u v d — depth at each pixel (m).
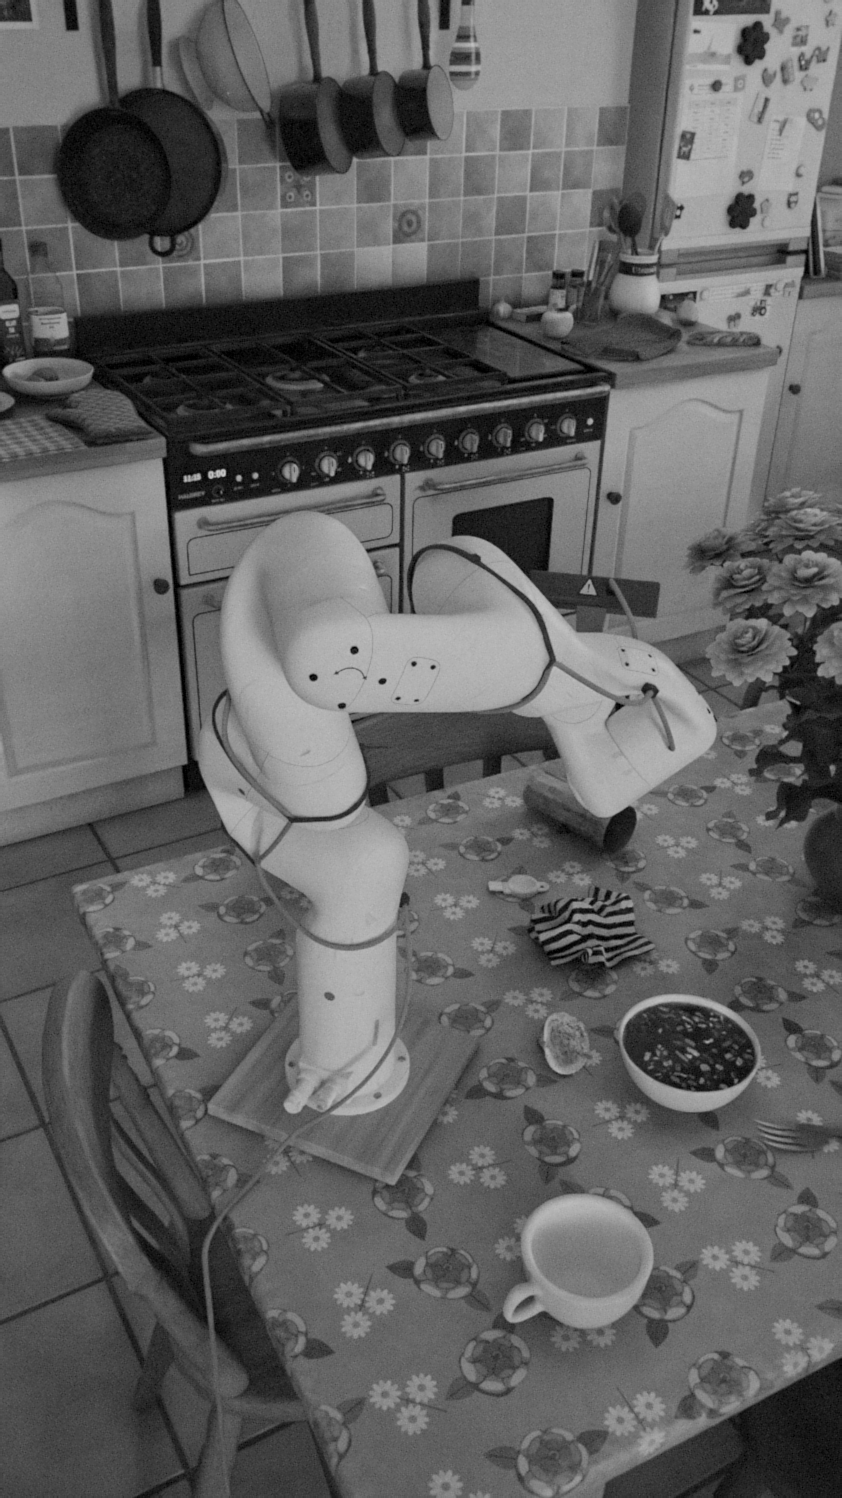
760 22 3.436
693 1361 1.081
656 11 3.433
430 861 1.662
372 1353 1.080
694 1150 1.271
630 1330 1.104
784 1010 1.443
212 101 2.846
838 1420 1.348
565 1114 1.306
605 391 3.031
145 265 3.059
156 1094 2.329
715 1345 1.094
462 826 1.729
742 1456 1.389
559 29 3.302
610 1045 1.390
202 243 3.102
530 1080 1.344
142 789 3.064
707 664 3.790
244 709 1.018
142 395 2.776
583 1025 1.367
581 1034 1.369
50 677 2.756
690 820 1.754
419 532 3.050
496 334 3.374
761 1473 1.310
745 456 3.459
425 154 3.273
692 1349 1.090
